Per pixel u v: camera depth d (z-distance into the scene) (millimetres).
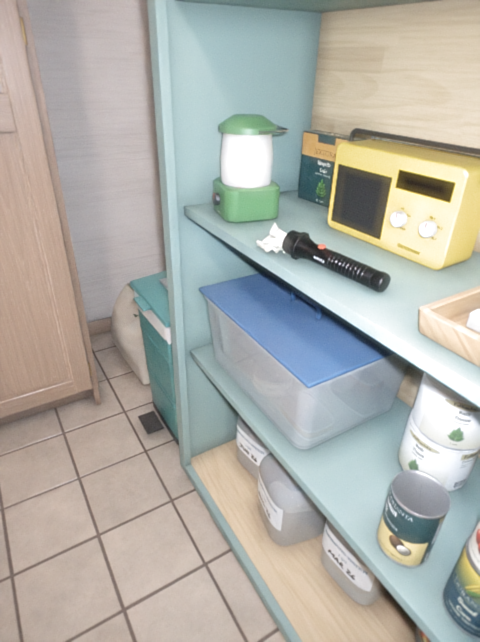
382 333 478
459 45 623
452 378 414
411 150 638
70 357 1342
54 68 1413
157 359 1289
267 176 760
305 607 892
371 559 608
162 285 1259
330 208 750
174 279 904
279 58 822
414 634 853
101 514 1162
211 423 1198
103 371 1690
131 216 1771
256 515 1070
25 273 1167
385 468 744
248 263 1009
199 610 964
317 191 872
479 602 497
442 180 566
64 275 1216
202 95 779
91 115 1530
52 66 1408
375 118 779
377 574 601
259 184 756
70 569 1036
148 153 1691
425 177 585
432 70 667
